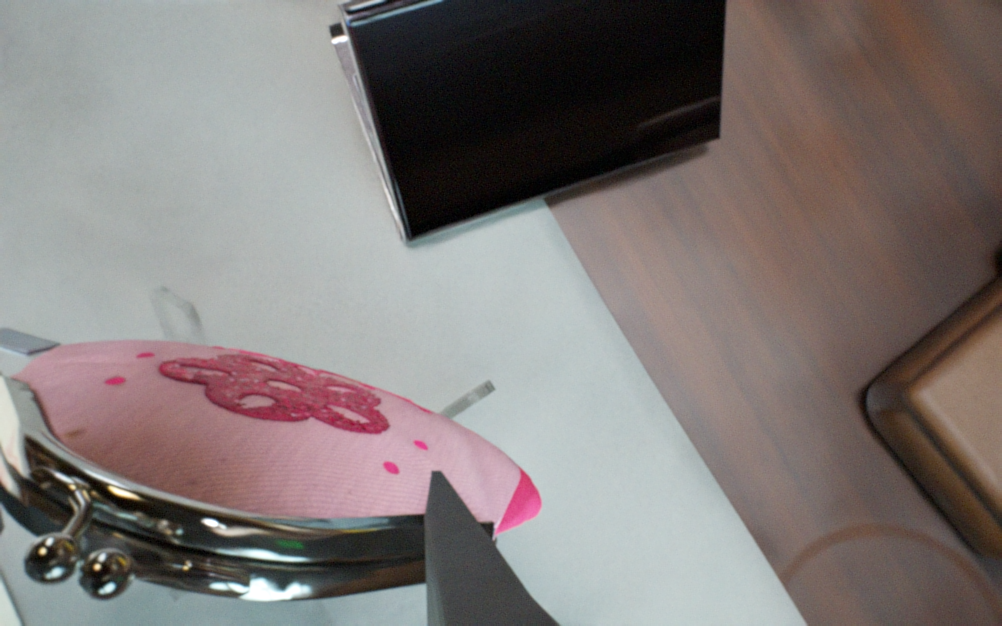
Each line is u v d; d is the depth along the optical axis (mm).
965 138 262
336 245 233
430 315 232
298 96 239
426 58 194
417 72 195
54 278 223
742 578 230
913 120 261
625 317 241
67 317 222
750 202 251
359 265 233
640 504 230
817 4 264
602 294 241
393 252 234
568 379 234
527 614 85
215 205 231
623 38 208
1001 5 271
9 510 111
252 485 115
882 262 252
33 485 105
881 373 246
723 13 214
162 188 230
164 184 231
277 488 117
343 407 151
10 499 111
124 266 226
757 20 261
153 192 230
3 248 223
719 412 239
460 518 107
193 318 225
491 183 222
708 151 252
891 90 262
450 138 209
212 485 113
